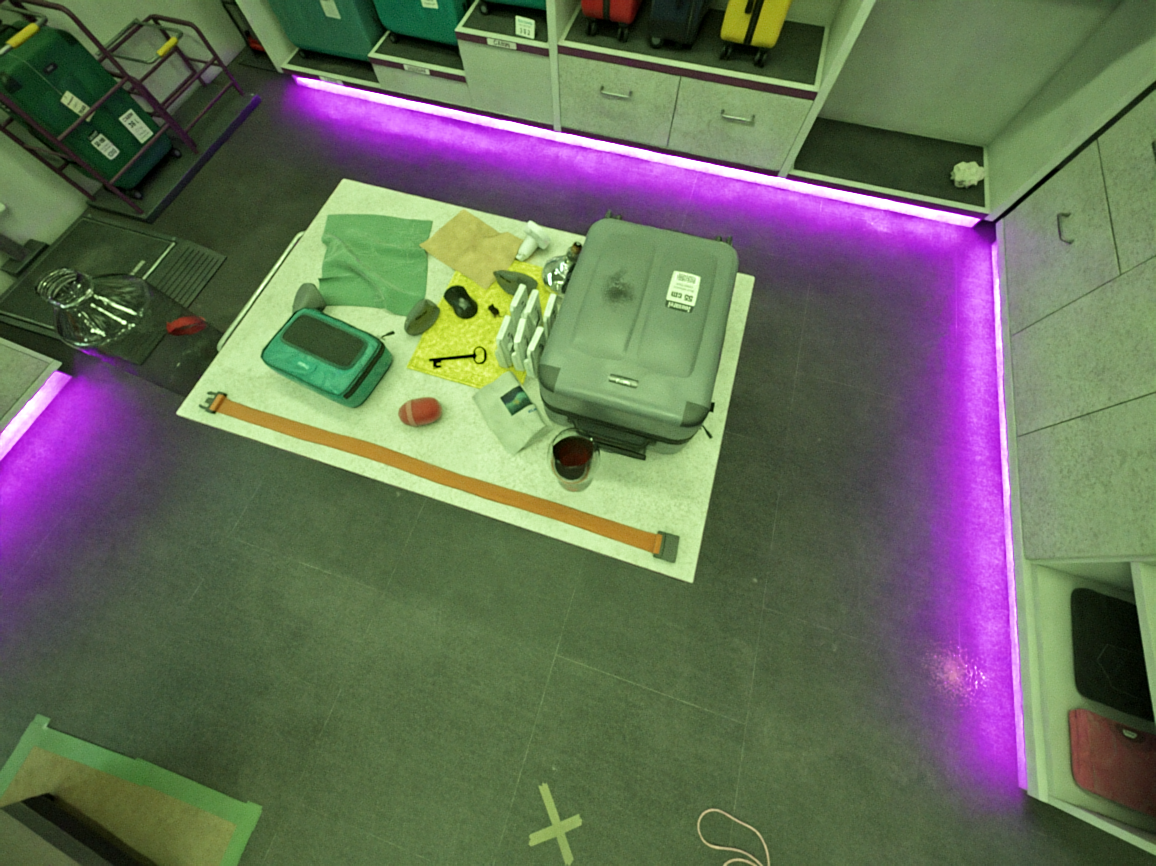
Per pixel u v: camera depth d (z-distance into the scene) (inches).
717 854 45.16
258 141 86.04
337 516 58.46
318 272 46.32
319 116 88.67
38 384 61.33
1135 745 42.39
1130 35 55.15
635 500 36.94
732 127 70.55
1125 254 49.61
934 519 57.61
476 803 46.89
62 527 58.28
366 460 38.48
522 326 37.37
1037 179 64.29
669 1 60.28
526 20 67.59
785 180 78.55
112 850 44.19
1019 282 63.16
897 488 59.19
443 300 44.62
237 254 75.45
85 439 62.92
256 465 61.22
